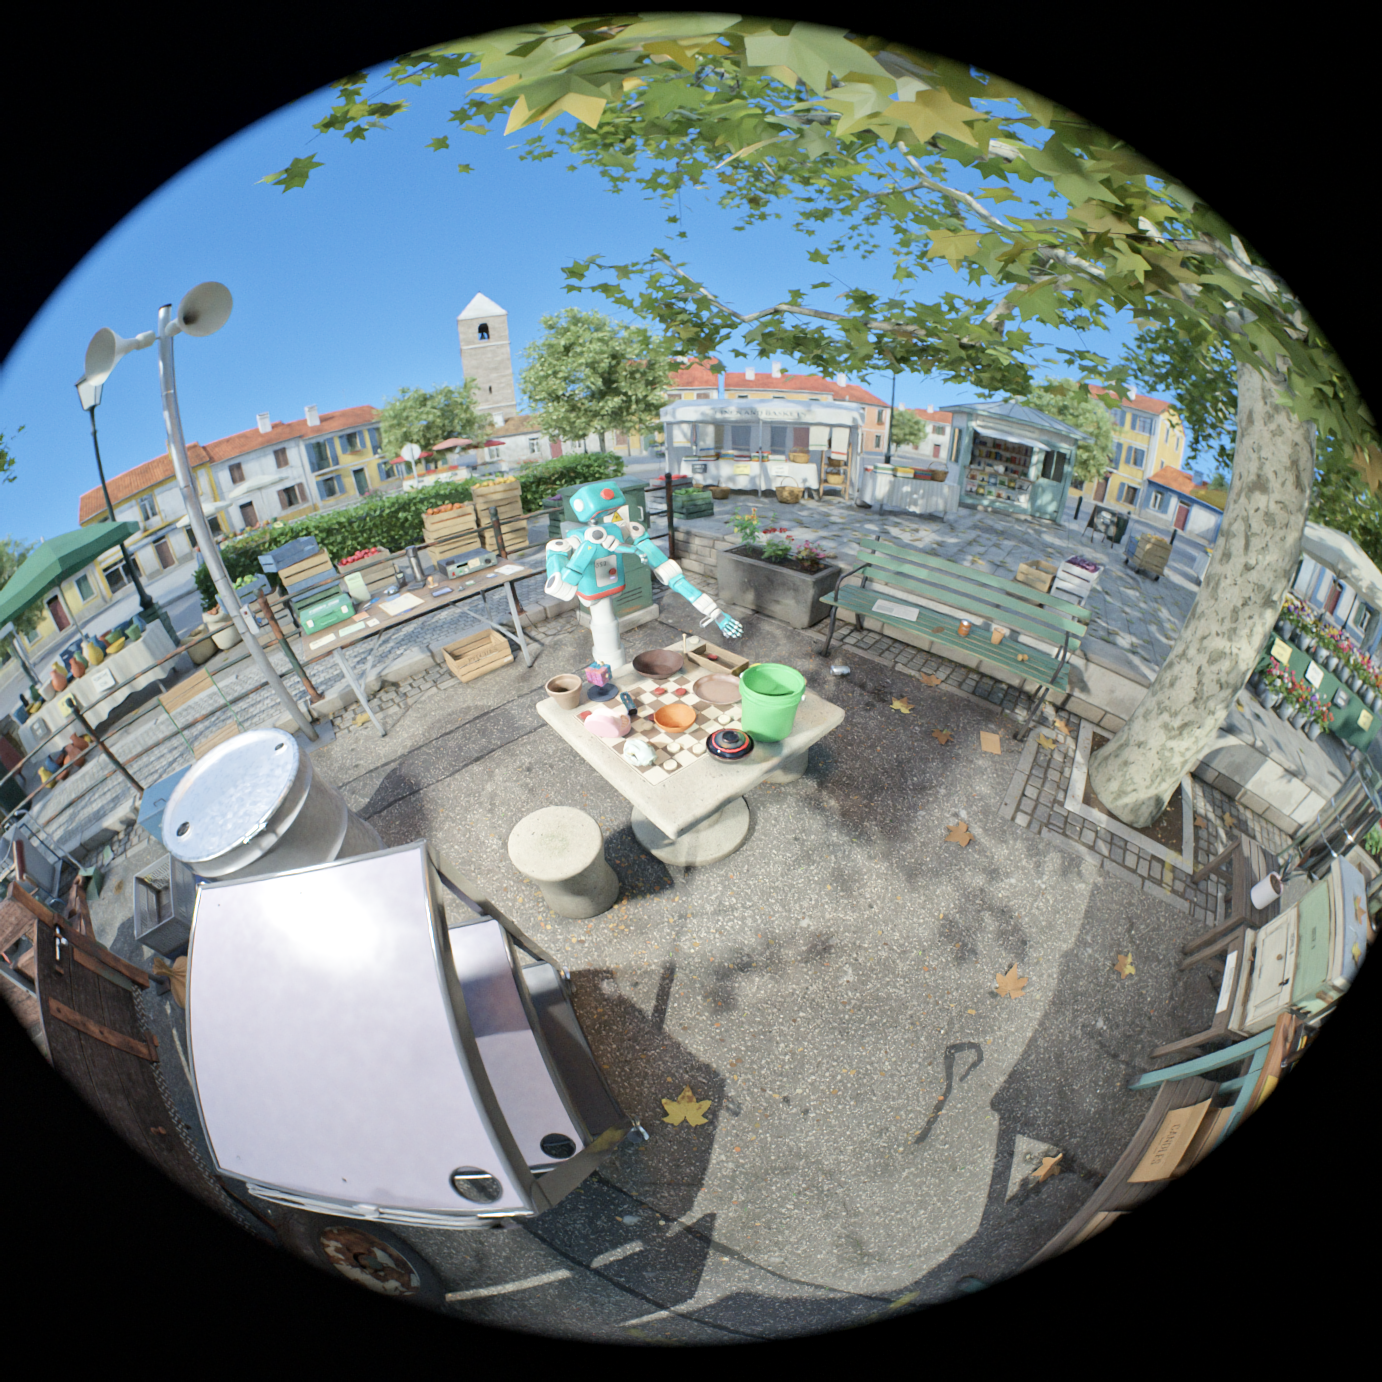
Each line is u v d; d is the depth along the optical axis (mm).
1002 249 495
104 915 838
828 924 1391
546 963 1145
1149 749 1394
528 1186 199
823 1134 700
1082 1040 704
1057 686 1831
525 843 1296
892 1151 584
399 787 2019
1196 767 1568
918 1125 650
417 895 555
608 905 1487
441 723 2459
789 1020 1089
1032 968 1050
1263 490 542
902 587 2842
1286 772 928
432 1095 291
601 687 1463
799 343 2668
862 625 3251
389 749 2264
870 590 3052
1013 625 2215
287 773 1023
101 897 922
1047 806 1701
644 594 3301
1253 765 1175
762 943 1353
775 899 1506
